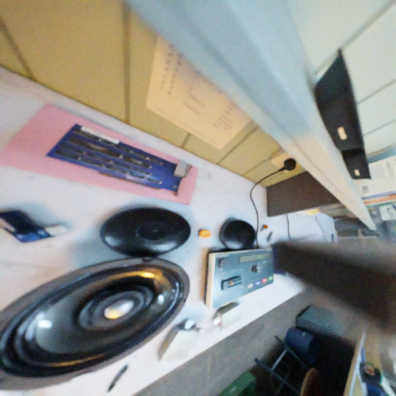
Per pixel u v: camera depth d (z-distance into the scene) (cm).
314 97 14.4
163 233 24.2
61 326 13.9
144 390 65.7
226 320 30.1
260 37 6.2
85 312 14.8
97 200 21.4
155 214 24.1
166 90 21.0
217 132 29.1
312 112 11.8
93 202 21.1
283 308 155.4
